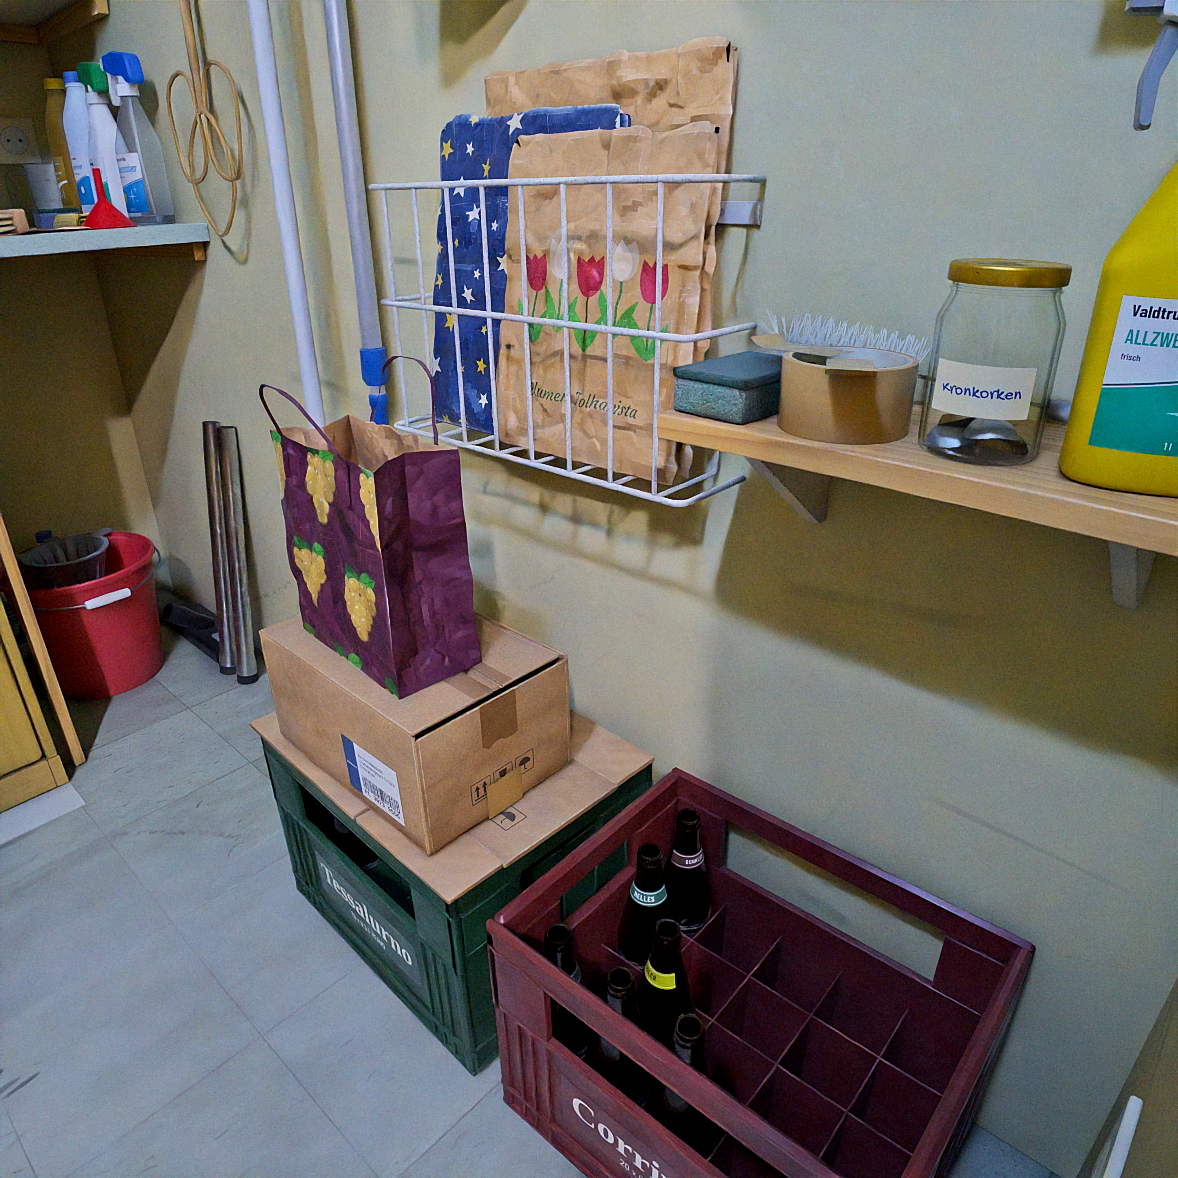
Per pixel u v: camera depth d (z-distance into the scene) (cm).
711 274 69.6
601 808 91.6
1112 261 41.5
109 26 132.2
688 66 65.6
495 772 84.1
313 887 109.7
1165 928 63.9
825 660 78.1
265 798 133.5
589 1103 74.4
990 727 68.8
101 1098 87.7
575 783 91.0
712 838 93.5
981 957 74.4
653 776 101.2
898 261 61.2
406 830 82.4
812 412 53.3
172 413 166.9
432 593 80.5
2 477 168.9
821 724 81.0
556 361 80.4
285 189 96.5
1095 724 62.7
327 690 84.4
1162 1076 49.7
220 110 117.3
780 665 82.0
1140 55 47.2
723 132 65.6
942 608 68.3
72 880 117.1
